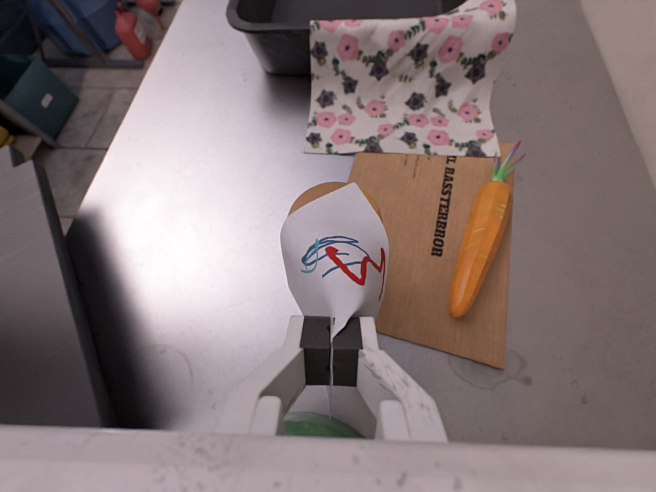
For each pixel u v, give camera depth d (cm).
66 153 158.7
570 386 21.5
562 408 21.0
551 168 29.1
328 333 9.0
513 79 34.3
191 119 35.0
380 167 29.9
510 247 25.6
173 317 25.4
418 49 29.6
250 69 37.9
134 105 36.6
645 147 33.1
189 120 34.9
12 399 19.2
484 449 5.1
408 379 7.3
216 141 33.3
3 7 179.4
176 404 22.7
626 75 36.2
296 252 13.8
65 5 164.9
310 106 34.6
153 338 24.8
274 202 29.5
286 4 42.8
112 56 190.7
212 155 32.5
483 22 28.0
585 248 25.6
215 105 35.7
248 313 25.2
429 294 24.4
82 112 171.0
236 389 7.0
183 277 26.9
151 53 189.4
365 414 21.6
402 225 27.1
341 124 32.9
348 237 13.0
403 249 26.1
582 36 36.5
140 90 37.6
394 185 28.9
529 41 36.8
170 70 38.9
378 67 31.4
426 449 5.1
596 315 23.4
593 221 26.6
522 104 32.7
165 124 34.9
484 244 22.8
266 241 27.8
